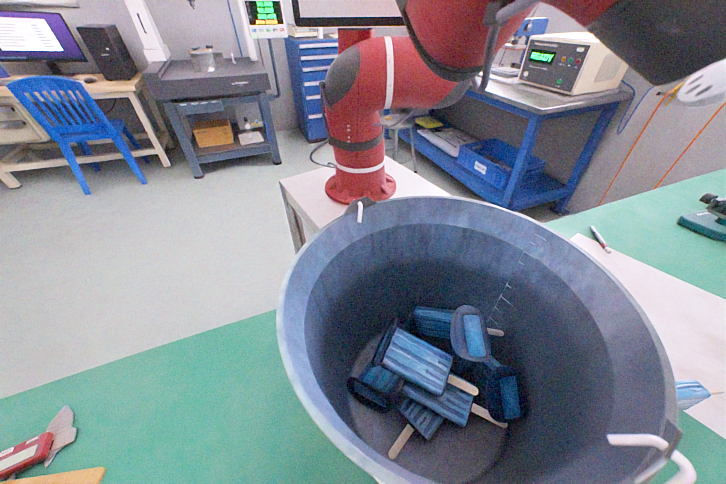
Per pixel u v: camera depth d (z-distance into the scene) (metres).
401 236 0.420
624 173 1.877
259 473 0.360
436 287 0.467
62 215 2.259
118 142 2.452
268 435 0.390
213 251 1.929
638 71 0.168
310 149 3.208
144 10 2.346
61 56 2.501
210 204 2.369
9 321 1.535
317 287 0.336
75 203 2.389
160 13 2.685
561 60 1.599
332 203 0.808
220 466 0.366
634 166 1.821
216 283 1.713
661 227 0.734
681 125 1.598
